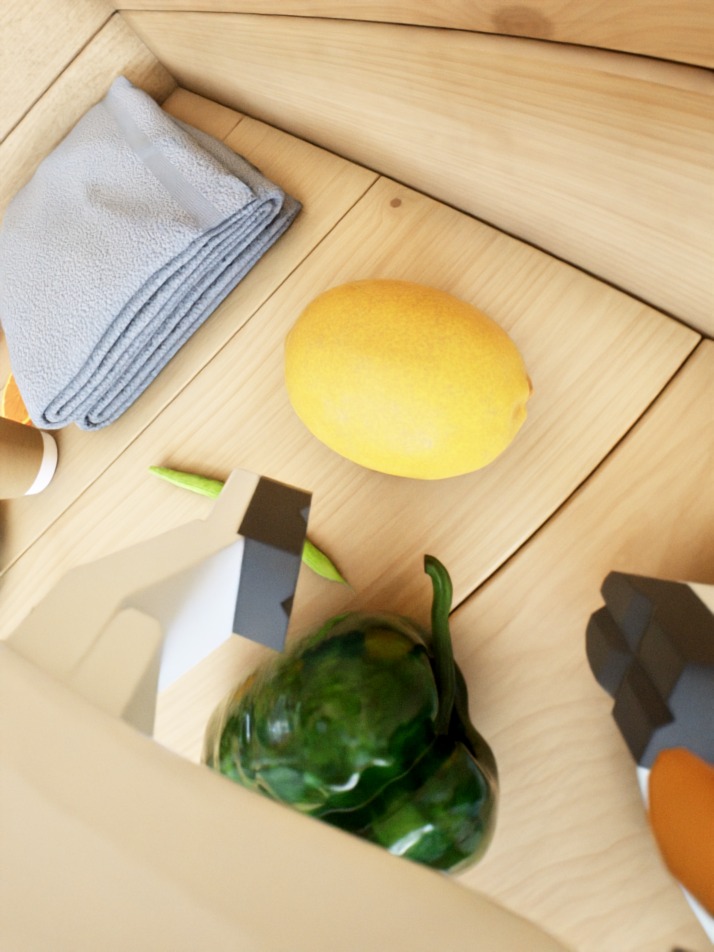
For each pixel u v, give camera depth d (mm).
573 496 122
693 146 81
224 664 156
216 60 302
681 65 73
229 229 226
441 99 144
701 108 73
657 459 113
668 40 69
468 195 184
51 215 319
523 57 102
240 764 99
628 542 107
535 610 112
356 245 224
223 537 50
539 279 161
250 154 324
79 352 218
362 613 114
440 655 99
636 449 117
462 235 191
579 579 110
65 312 235
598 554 110
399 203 221
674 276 116
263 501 58
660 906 68
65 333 229
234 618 52
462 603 126
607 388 130
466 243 188
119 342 225
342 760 82
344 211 241
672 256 111
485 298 171
